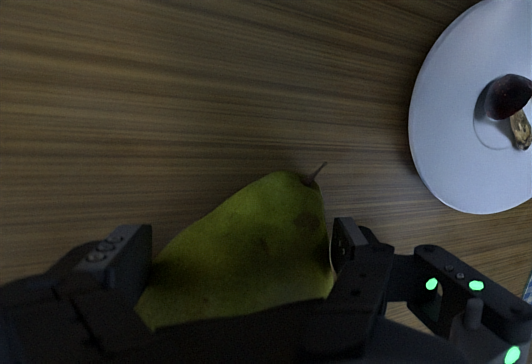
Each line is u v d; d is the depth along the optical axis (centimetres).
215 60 12.1
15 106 9.8
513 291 34.5
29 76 9.8
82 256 8.9
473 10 15.5
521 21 18.4
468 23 15.9
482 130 21.1
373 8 14.6
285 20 12.9
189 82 12.0
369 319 6.6
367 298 7.8
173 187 13.0
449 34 15.3
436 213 22.6
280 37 13.0
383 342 7.2
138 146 11.9
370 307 7.1
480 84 19.3
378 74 16.0
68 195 11.3
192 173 13.2
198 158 13.1
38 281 6.8
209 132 13.0
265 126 14.1
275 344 6.6
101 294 6.3
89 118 10.9
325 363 5.6
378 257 11.0
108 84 10.8
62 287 7.0
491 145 22.2
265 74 13.3
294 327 7.2
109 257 8.5
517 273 33.4
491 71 19.4
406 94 17.4
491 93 18.2
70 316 5.7
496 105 17.9
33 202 10.9
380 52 15.6
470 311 9.1
